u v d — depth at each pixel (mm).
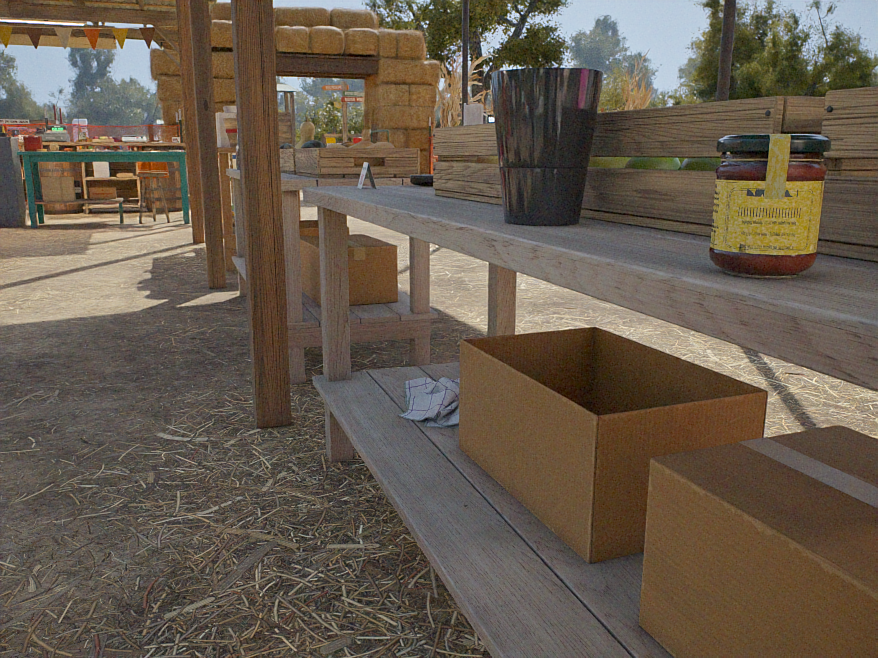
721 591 769
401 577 1415
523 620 923
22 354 2980
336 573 1428
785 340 423
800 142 463
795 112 654
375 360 2901
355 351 3032
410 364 2782
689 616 820
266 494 1759
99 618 1289
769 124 654
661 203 805
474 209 1111
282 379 2166
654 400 1355
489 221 914
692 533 804
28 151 7834
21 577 1413
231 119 4912
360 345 3127
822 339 398
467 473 1347
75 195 8506
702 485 789
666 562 850
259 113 1991
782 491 776
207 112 4215
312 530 1591
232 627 1265
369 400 1745
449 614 1302
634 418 1023
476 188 1279
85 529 1594
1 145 7893
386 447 1466
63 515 1656
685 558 819
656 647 873
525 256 724
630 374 1417
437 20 40343
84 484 1811
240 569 1442
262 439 2097
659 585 866
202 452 2006
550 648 871
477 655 1195
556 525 1124
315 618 1290
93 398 2446
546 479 1142
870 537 683
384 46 13719
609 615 933
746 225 484
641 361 1382
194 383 2607
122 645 1218
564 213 853
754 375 2711
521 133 828
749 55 48405
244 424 2213
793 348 418
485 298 4148
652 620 884
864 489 780
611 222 903
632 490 1049
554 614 935
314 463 1935
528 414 1179
